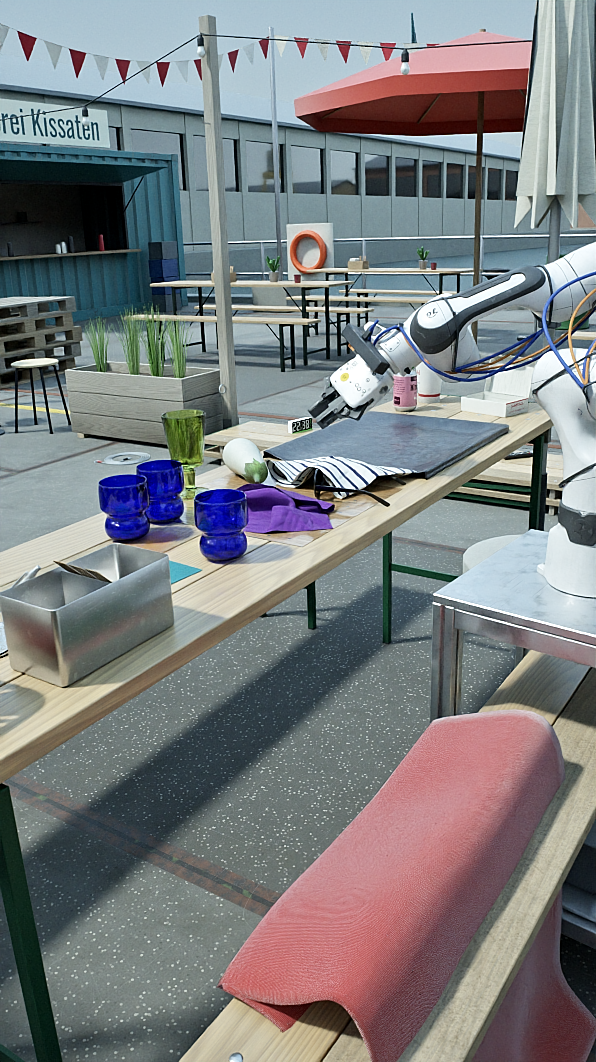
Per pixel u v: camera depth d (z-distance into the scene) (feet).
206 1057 2.824
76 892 5.690
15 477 15.698
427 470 5.752
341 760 7.039
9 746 2.881
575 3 8.230
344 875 3.347
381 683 8.208
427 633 9.180
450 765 4.012
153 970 5.058
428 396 8.154
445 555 11.318
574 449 4.429
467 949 3.225
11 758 2.851
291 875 5.791
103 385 17.756
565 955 5.058
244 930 5.338
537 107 8.694
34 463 16.626
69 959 5.150
